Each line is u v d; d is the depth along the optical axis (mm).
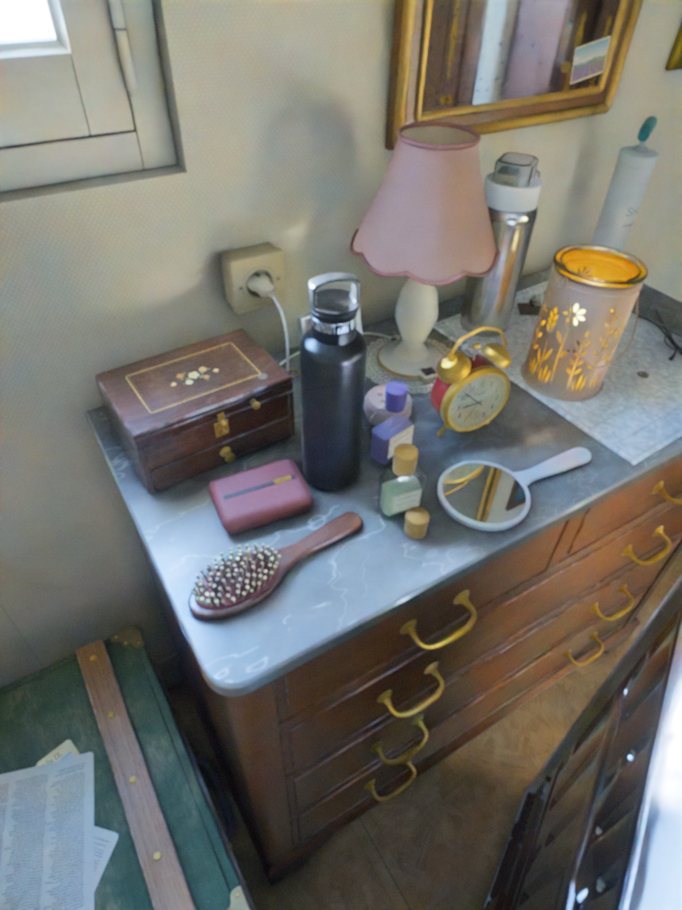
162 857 768
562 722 1401
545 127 1006
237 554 676
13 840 779
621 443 823
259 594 625
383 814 1252
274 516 695
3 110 633
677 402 893
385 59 791
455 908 1139
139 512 718
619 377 936
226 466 778
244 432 760
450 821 1246
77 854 775
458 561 676
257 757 741
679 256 1488
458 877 1175
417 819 1247
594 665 1507
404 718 966
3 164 666
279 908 1133
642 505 939
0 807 806
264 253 830
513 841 1161
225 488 711
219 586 624
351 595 640
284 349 1003
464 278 1128
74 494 958
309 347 616
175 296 840
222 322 907
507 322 1003
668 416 868
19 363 782
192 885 754
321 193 861
